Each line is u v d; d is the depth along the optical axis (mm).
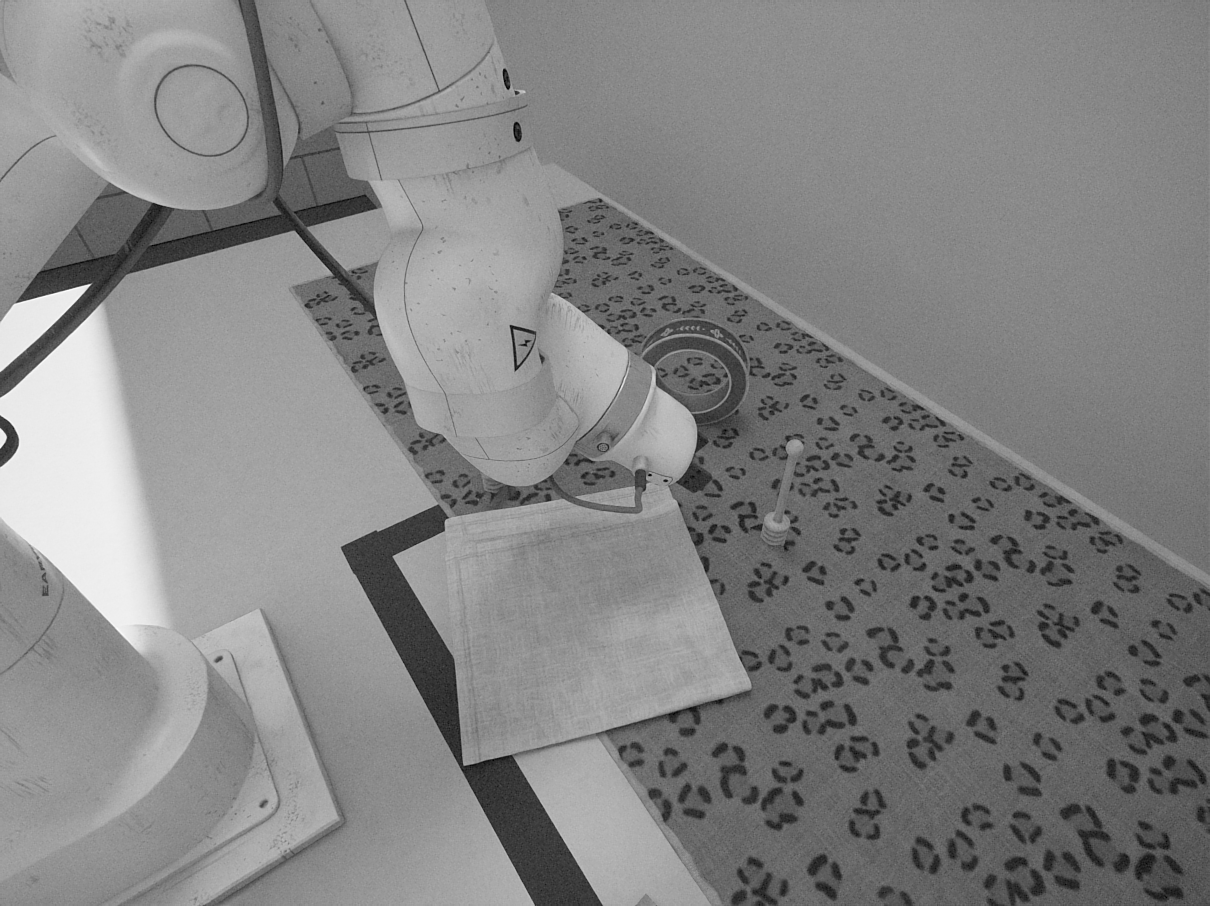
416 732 447
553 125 1294
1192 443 580
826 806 414
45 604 292
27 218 308
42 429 656
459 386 337
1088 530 569
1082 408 648
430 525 572
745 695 465
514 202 317
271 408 679
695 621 501
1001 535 565
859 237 792
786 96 803
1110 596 522
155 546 556
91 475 612
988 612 512
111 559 546
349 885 385
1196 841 401
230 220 2621
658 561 539
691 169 1000
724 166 938
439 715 455
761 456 630
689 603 512
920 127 677
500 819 410
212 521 575
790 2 748
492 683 467
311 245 369
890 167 723
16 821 329
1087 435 654
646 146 1072
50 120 215
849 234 802
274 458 628
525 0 1207
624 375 432
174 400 687
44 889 330
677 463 459
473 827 407
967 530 568
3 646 275
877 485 604
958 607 515
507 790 421
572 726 444
